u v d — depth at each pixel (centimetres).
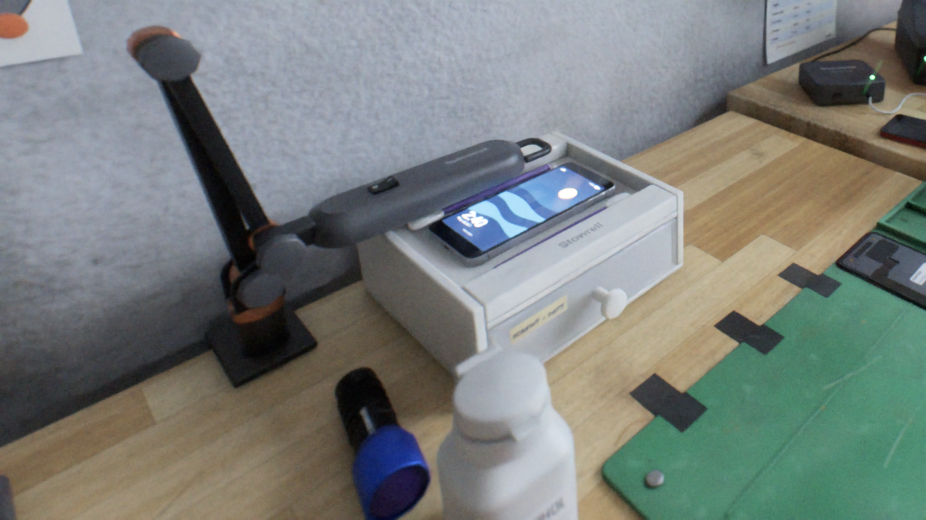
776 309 52.7
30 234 42.7
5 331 42.8
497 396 30.8
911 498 37.5
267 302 43.7
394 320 50.1
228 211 42.5
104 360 46.9
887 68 104.2
